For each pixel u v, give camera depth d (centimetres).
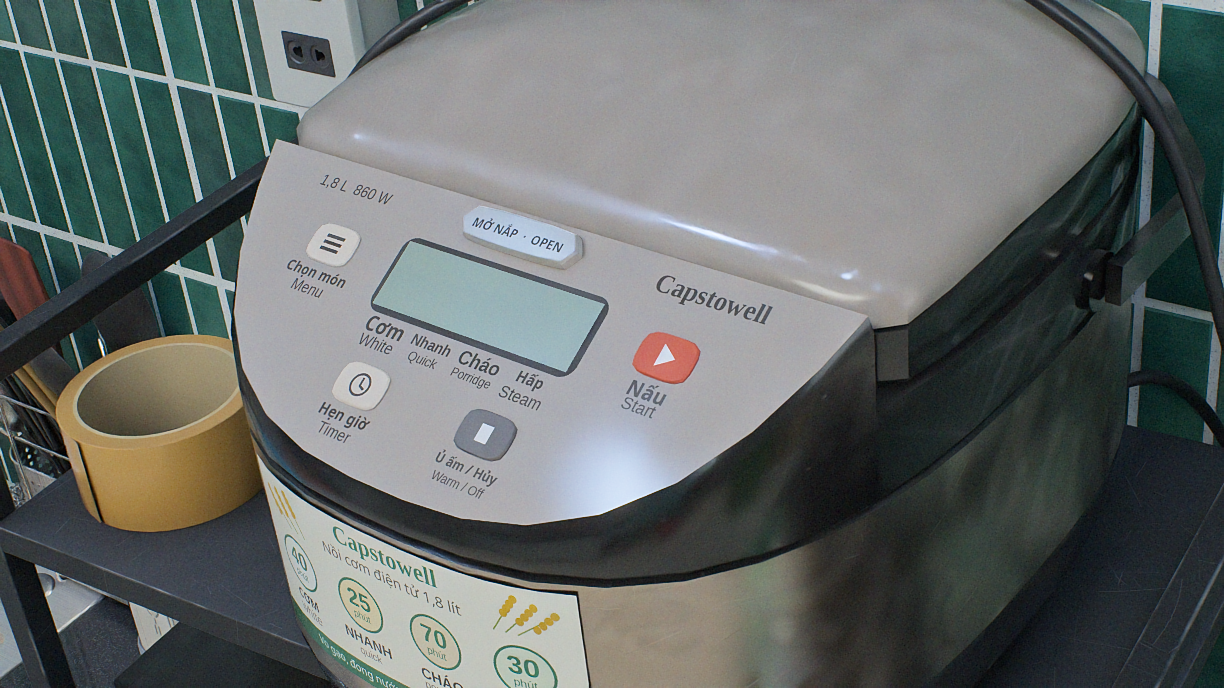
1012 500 64.5
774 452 54.6
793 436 54.6
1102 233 65.0
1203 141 80.0
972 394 59.6
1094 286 64.4
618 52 65.3
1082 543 73.1
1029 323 61.5
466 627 59.2
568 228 60.9
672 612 56.6
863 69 62.0
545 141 63.4
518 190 62.7
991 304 58.8
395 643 62.3
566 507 55.6
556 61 66.0
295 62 105.0
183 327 132.8
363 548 60.6
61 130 129.4
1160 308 85.6
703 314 56.9
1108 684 72.1
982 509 62.7
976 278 57.5
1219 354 85.0
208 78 117.3
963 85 61.7
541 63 66.1
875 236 56.3
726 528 55.4
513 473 57.0
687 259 58.6
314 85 105.1
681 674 58.0
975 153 59.1
